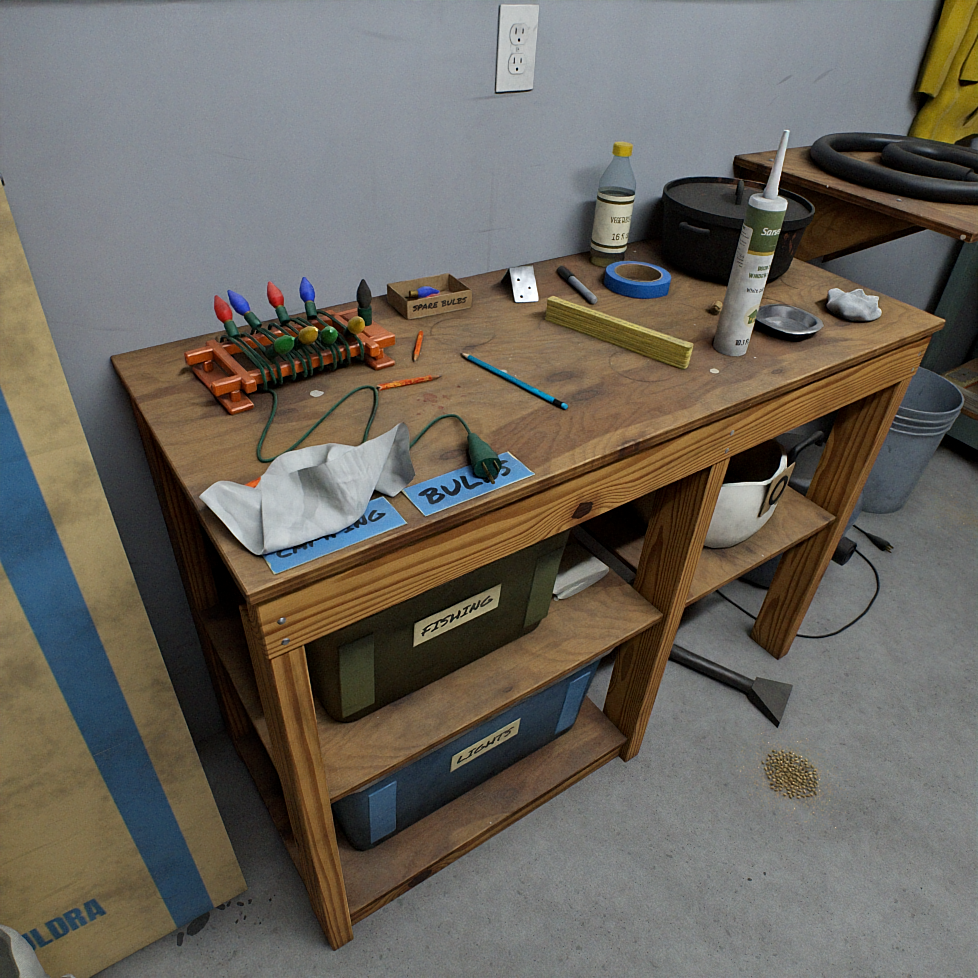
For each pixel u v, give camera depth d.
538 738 1.385
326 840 0.984
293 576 0.675
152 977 1.148
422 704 1.074
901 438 2.020
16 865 0.969
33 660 0.866
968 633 1.824
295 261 1.063
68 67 0.786
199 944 1.191
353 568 0.727
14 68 0.759
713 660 1.723
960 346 2.722
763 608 1.715
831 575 1.972
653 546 1.204
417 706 1.070
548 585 1.114
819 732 1.577
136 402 0.895
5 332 0.709
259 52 0.888
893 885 1.318
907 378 1.276
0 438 0.746
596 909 1.269
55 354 0.743
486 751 1.277
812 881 1.321
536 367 1.008
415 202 1.122
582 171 1.272
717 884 1.312
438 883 1.293
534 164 1.207
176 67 0.846
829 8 1.395
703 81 1.316
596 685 1.652
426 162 1.096
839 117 1.591
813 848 1.371
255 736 1.422
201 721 1.464
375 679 1.000
